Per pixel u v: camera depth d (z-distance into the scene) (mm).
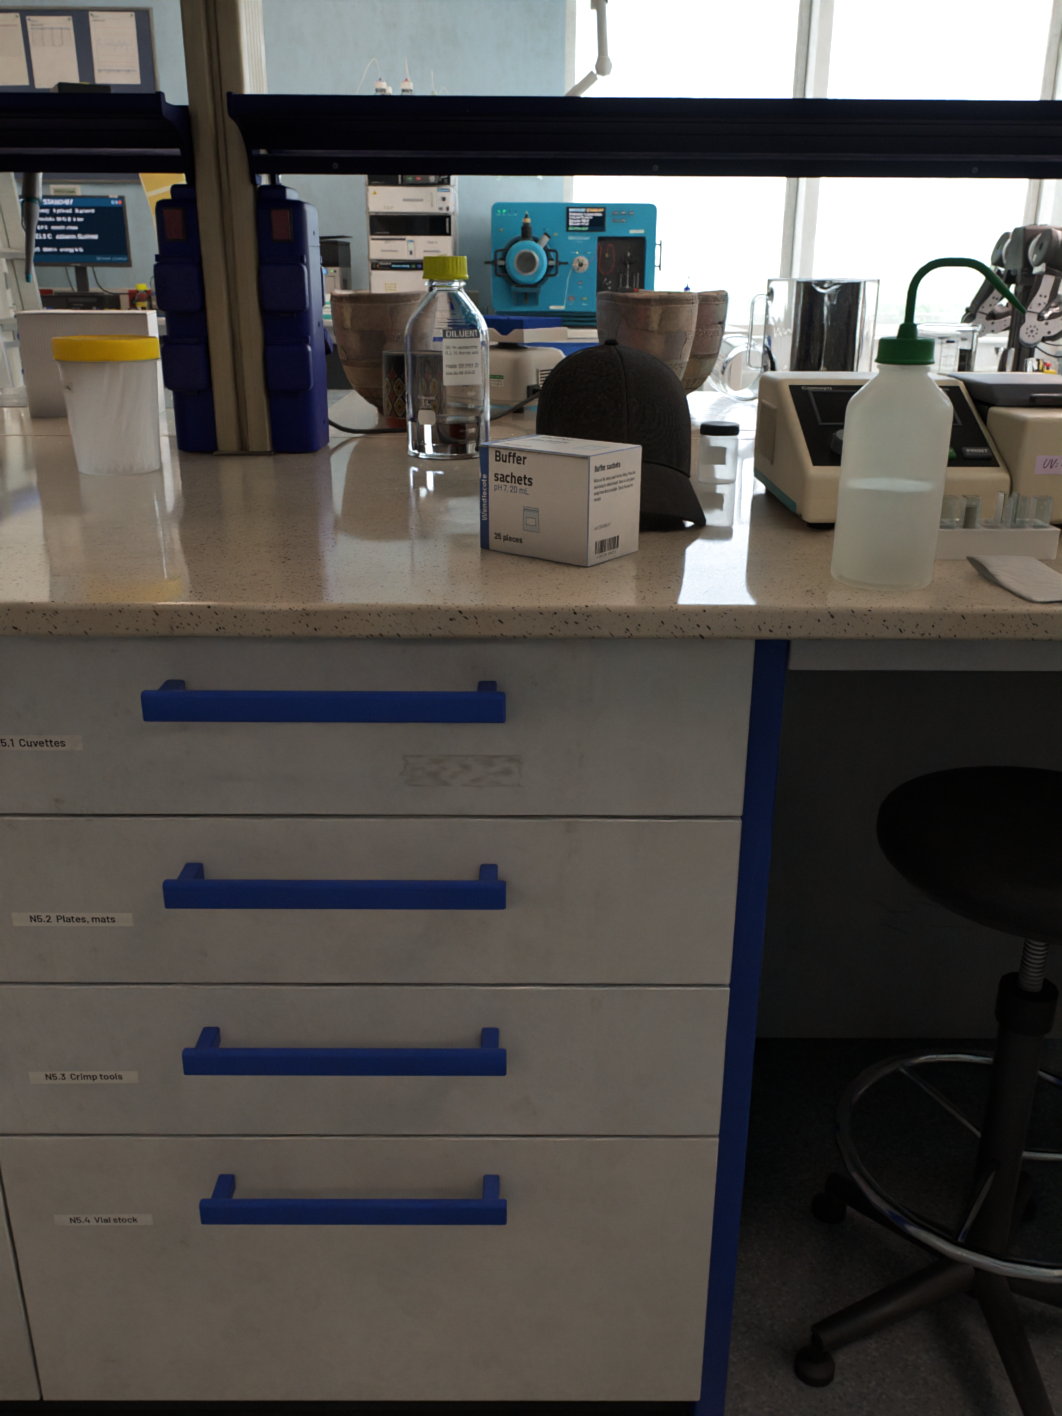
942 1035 1606
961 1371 1281
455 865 921
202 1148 1013
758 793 939
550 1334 1087
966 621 813
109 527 1042
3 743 884
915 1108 1684
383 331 1737
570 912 936
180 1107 998
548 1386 1109
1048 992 1185
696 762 892
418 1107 999
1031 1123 1656
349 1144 1012
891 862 1120
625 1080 991
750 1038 1018
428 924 939
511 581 870
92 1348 1090
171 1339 1087
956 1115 1314
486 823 909
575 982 958
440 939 944
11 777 894
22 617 810
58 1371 1100
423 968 953
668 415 1089
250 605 809
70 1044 976
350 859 919
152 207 1563
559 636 816
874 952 1561
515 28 5543
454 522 1072
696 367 1964
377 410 1845
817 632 816
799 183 5915
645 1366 1101
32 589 840
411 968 953
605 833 912
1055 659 902
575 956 949
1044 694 1438
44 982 962
